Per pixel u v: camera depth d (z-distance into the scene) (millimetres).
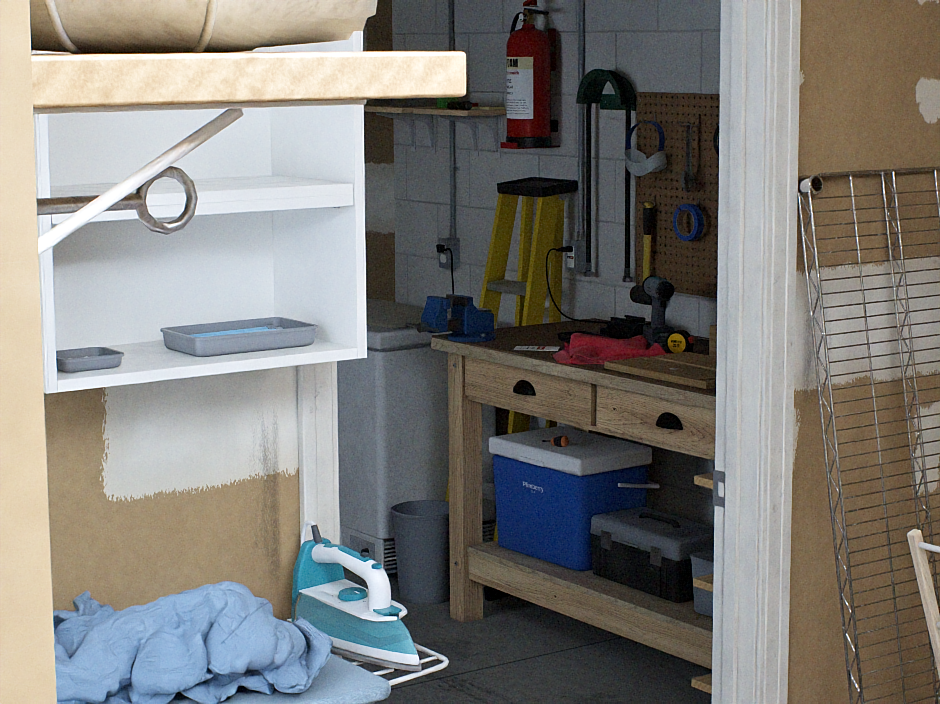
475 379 6019
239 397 3060
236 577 3095
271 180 2912
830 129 3728
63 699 2624
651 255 6184
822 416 3680
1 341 699
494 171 6868
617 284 6374
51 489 2895
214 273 3001
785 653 3803
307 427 3116
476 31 6879
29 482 711
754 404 3715
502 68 6774
